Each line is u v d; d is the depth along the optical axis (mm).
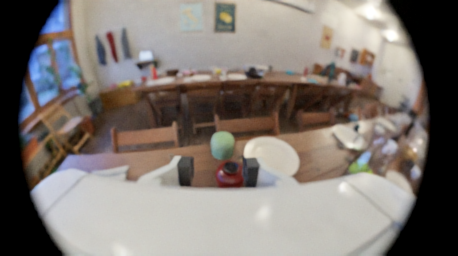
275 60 3447
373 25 2721
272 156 613
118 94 2649
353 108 3175
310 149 665
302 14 2756
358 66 4066
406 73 2815
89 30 1913
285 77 2134
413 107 2738
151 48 2656
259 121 902
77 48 1753
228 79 1789
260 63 3427
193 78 1744
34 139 723
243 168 103
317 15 2787
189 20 2504
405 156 484
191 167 96
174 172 82
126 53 2421
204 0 2306
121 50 2469
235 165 492
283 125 2245
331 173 520
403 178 368
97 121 2213
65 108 1630
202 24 2616
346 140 709
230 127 867
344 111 2852
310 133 790
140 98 3104
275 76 2128
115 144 698
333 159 593
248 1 2458
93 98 2530
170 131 782
